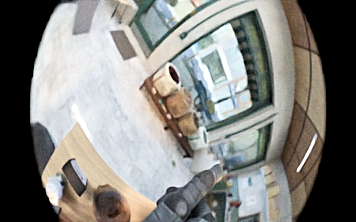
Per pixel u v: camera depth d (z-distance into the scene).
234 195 2.238
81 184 0.095
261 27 0.791
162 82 1.355
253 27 0.995
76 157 0.151
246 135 8.432
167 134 1.826
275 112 1.253
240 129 1.800
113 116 0.976
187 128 1.664
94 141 0.675
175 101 1.487
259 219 0.915
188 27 1.226
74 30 0.372
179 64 3.665
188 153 1.880
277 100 1.131
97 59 0.852
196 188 0.072
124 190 0.277
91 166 0.197
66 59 0.382
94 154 0.225
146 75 1.748
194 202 0.063
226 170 1.774
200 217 0.056
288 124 1.137
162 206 0.056
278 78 0.953
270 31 0.674
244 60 2.494
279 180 1.196
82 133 0.200
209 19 1.060
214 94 12.856
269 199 1.039
